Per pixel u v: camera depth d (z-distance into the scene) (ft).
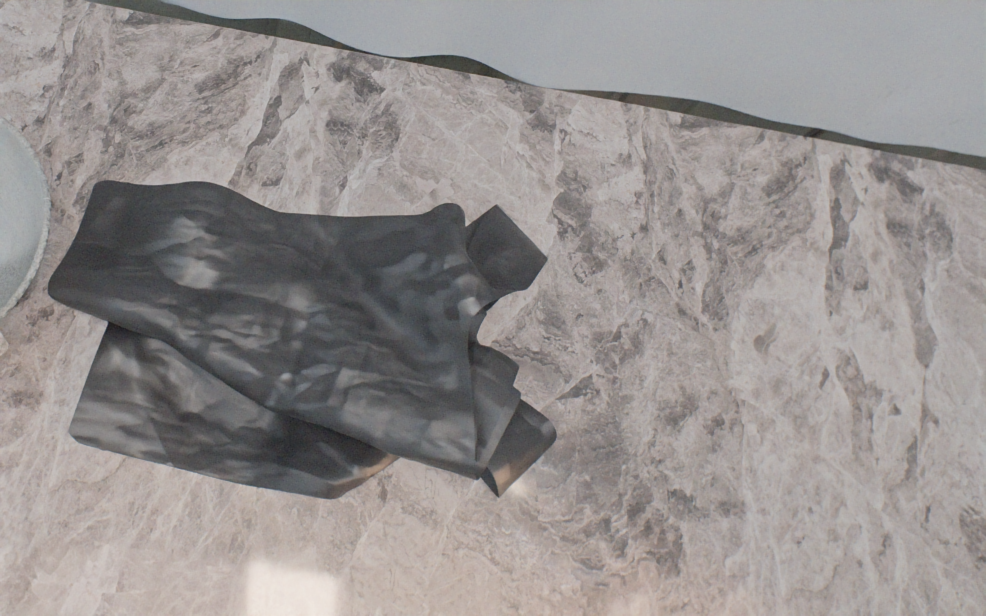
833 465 1.784
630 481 1.705
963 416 1.882
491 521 1.630
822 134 2.369
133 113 1.944
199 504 1.569
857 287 2.003
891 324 1.969
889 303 1.995
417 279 1.683
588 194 2.018
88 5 2.069
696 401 1.808
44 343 1.668
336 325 1.675
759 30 1.927
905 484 1.787
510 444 1.637
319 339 1.665
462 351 1.607
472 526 1.620
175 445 1.594
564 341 1.829
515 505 1.650
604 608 1.585
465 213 1.945
